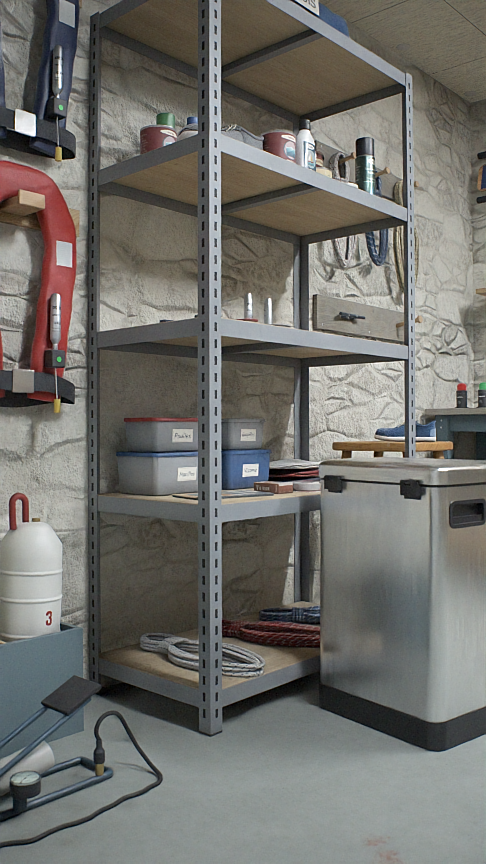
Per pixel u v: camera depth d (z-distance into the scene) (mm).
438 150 3466
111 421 2113
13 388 1801
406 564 1719
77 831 1324
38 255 1943
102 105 2089
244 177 2073
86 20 2048
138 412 2183
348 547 1860
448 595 1670
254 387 2543
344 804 1425
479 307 3683
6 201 1813
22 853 1250
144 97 2198
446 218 3514
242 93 2494
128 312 2157
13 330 1892
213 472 1758
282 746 1696
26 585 1716
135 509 1926
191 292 2335
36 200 1809
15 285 1895
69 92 1927
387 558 1763
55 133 1890
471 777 1530
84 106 2045
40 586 1726
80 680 1562
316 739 1734
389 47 3161
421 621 1685
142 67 2193
